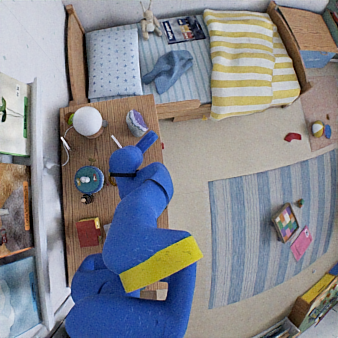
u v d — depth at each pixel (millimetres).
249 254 1152
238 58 1142
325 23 934
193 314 1142
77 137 938
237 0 1219
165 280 252
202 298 1168
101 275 406
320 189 1027
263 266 1072
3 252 421
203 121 1519
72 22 1329
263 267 1069
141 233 285
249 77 1115
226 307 1069
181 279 231
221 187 1361
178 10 1411
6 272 410
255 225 1201
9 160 571
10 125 532
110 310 221
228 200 1321
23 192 522
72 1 1332
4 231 440
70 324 217
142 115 882
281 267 994
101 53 1402
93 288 383
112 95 1370
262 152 1321
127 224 310
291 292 817
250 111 1171
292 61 1034
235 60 1153
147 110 881
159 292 1285
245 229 1221
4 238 434
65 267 825
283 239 1016
